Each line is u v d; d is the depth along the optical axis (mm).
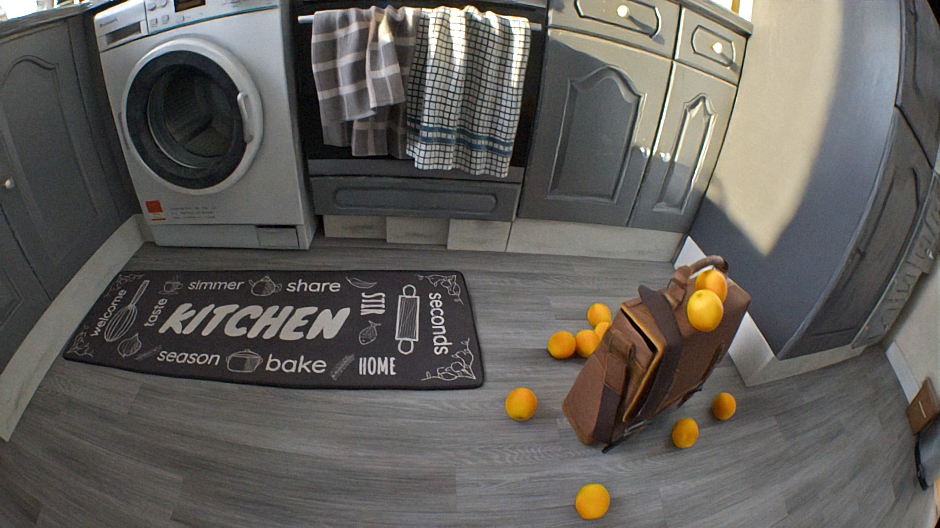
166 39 724
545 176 945
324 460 639
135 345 830
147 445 625
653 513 490
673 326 460
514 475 604
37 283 692
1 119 500
